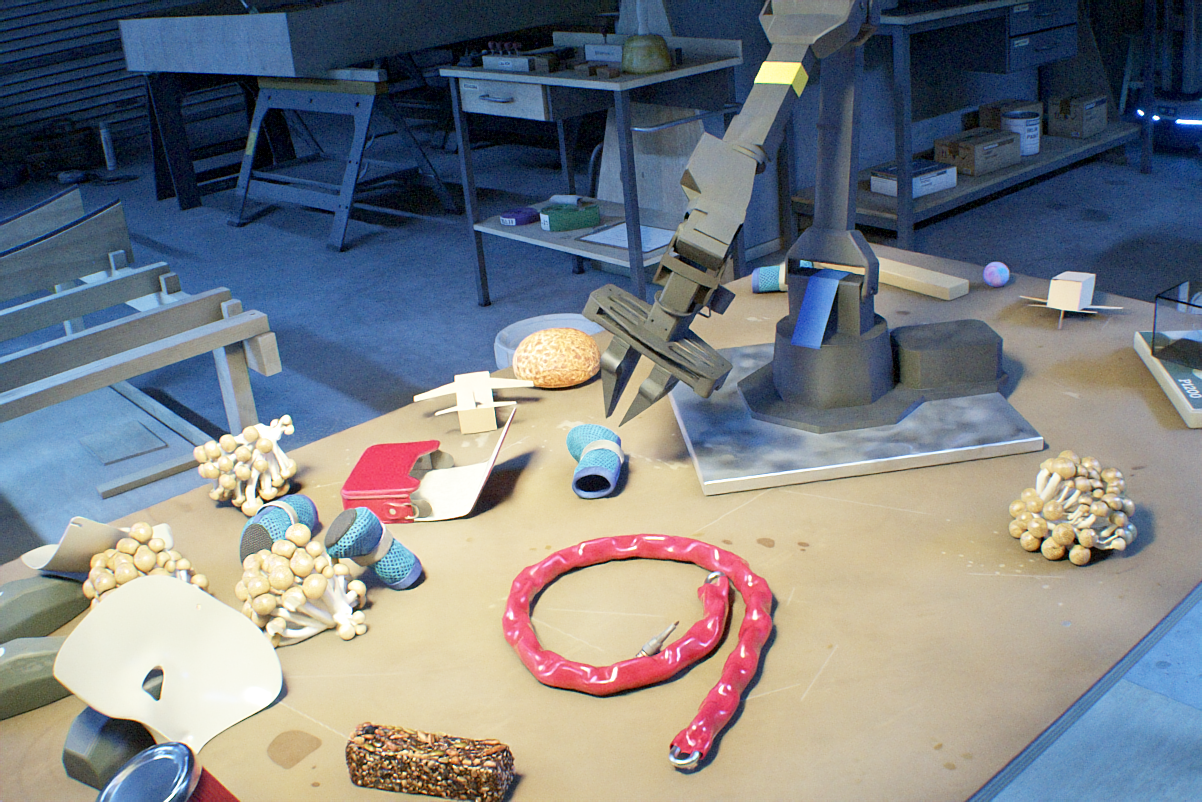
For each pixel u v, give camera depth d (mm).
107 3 8470
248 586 1032
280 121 6603
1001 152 4698
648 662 955
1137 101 6877
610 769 873
